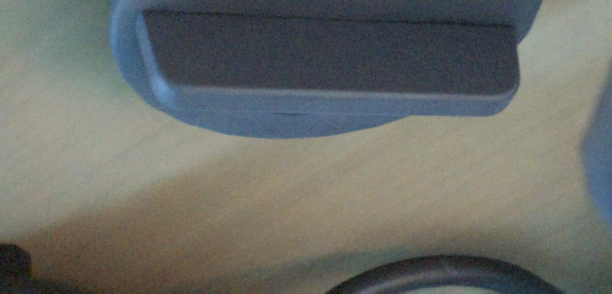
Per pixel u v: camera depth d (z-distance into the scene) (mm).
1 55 295
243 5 269
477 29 283
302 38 272
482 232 378
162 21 266
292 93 266
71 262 362
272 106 268
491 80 278
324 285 389
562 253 393
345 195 355
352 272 386
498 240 383
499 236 381
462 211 369
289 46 270
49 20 288
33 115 312
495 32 283
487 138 344
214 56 265
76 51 297
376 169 348
